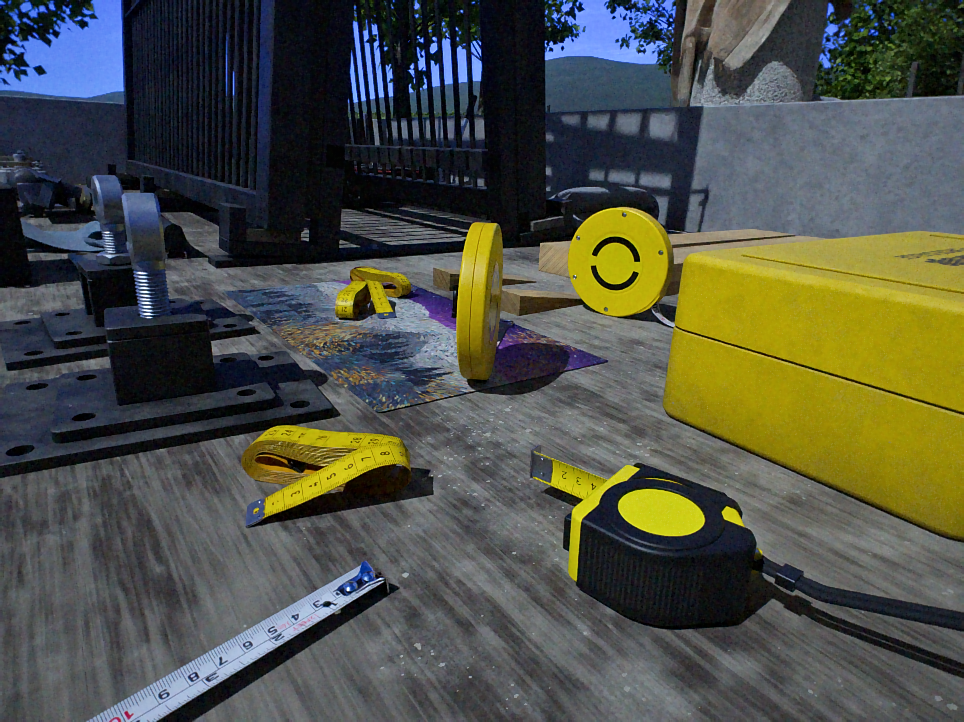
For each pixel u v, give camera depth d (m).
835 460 0.352
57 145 2.263
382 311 0.683
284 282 0.839
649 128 1.601
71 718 0.200
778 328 0.368
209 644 0.231
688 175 1.528
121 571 0.268
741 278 0.382
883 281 0.342
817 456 0.360
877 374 0.327
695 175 1.512
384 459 0.318
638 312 0.706
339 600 0.248
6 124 2.164
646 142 1.616
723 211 1.465
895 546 0.308
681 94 5.413
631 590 0.244
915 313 0.308
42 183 1.500
